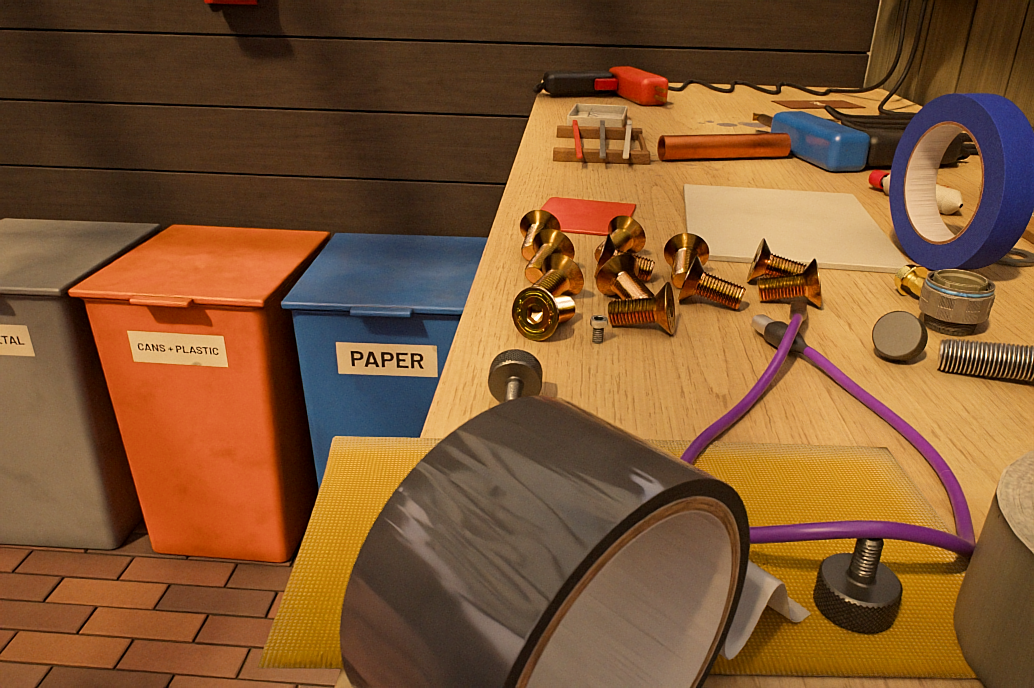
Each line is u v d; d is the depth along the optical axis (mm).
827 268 569
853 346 455
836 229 638
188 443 1507
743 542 206
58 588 1552
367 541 181
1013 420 384
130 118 1669
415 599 169
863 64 1522
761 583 236
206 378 1439
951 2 1192
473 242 1639
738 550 206
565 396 397
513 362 374
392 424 1454
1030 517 234
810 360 438
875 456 350
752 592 236
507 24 1539
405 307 1337
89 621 1475
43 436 1526
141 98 1650
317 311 1352
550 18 1529
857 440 366
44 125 1689
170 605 1516
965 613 252
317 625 256
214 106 1661
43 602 1525
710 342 456
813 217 667
